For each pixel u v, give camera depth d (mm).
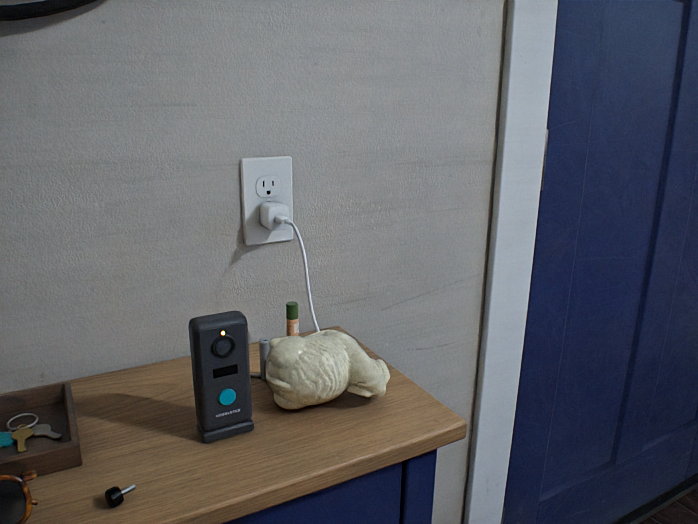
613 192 1099
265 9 669
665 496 1563
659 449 1470
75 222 629
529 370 1097
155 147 650
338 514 559
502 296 978
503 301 983
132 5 598
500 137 893
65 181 612
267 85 695
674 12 1053
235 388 537
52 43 571
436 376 974
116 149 630
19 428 538
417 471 593
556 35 905
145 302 692
